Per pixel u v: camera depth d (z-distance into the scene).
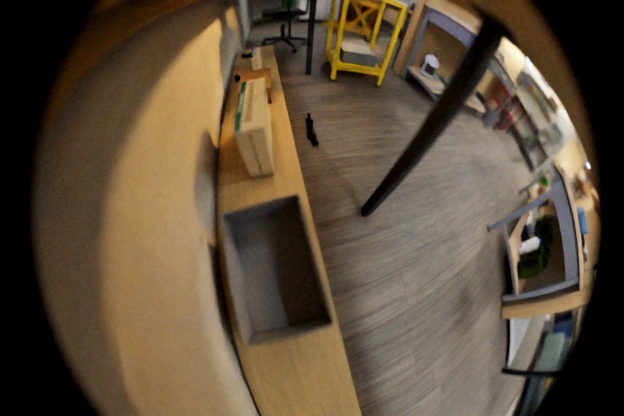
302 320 0.436
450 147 1.058
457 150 1.064
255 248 0.501
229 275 0.379
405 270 0.686
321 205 0.769
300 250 0.512
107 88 0.066
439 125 0.263
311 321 0.433
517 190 1.109
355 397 0.340
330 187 0.806
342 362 0.393
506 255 0.747
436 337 0.560
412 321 0.598
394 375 0.496
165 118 0.257
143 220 0.185
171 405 0.078
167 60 0.214
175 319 0.202
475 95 1.503
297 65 1.253
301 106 1.012
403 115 1.103
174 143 0.305
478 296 0.633
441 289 0.655
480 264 0.712
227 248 0.416
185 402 0.108
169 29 0.172
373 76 1.301
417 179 0.881
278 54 1.352
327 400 0.335
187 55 0.307
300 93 1.070
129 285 0.121
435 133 0.286
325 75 1.205
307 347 0.407
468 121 1.356
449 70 1.275
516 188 1.117
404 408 0.406
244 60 0.965
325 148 0.891
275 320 0.428
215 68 0.584
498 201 0.942
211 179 0.541
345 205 0.779
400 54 1.215
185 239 0.320
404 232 0.754
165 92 0.240
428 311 0.614
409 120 1.090
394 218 0.776
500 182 1.055
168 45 0.196
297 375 0.368
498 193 0.982
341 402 0.332
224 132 0.666
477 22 0.513
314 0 0.622
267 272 0.478
